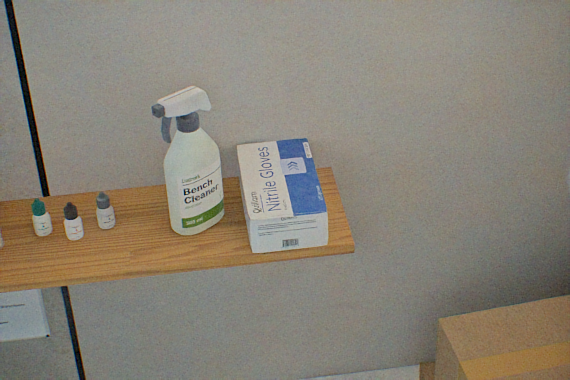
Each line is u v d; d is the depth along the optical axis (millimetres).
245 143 1866
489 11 1787
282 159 1819
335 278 2060
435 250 2055
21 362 2072
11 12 1680
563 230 2069
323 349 2158
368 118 1871
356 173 1932
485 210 2017
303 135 1873
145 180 1881
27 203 1856
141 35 1728
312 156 1900
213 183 1745
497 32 1811
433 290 2110
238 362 2147
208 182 1735
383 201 1974
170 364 2126
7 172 1835
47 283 1699
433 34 1797
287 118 1850
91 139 1822
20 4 1672
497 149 1944
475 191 1990
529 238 2069
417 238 2033
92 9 1693
